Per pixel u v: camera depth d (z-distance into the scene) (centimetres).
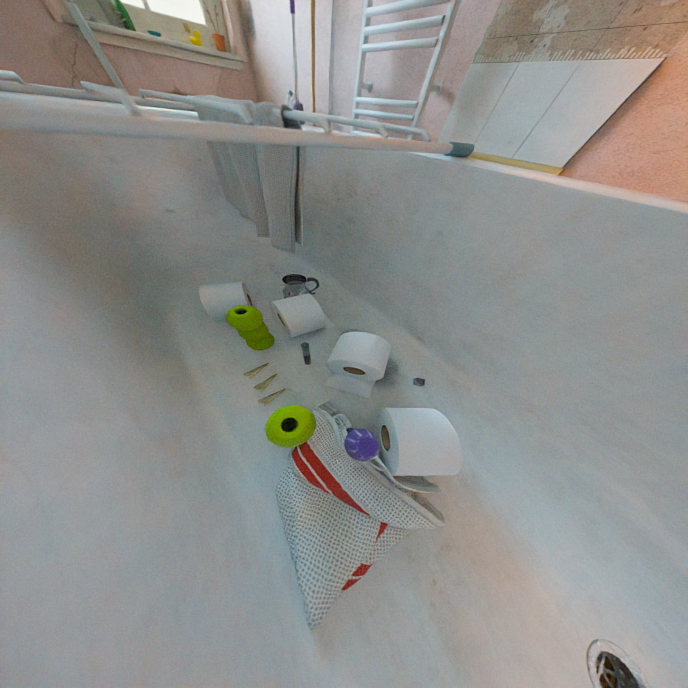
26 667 9.2
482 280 33.7
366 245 49.8
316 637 21.7
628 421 28.9
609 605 25.6
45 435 15.6
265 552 25.0
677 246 18.9
